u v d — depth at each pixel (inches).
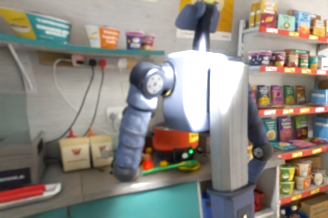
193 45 38.06
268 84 86.20
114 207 38.86
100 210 37.41
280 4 86.84
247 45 78.84
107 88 53.63
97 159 46.44
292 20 79.42
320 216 92.58
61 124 48.62
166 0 60.40
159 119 64.24
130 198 40.74
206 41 38.45
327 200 94.23
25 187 34.57
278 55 75.82
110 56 47.88
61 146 42.54
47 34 38.65
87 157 45.33
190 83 33.85
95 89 51.88
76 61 44.16
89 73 50.72
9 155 35.39
